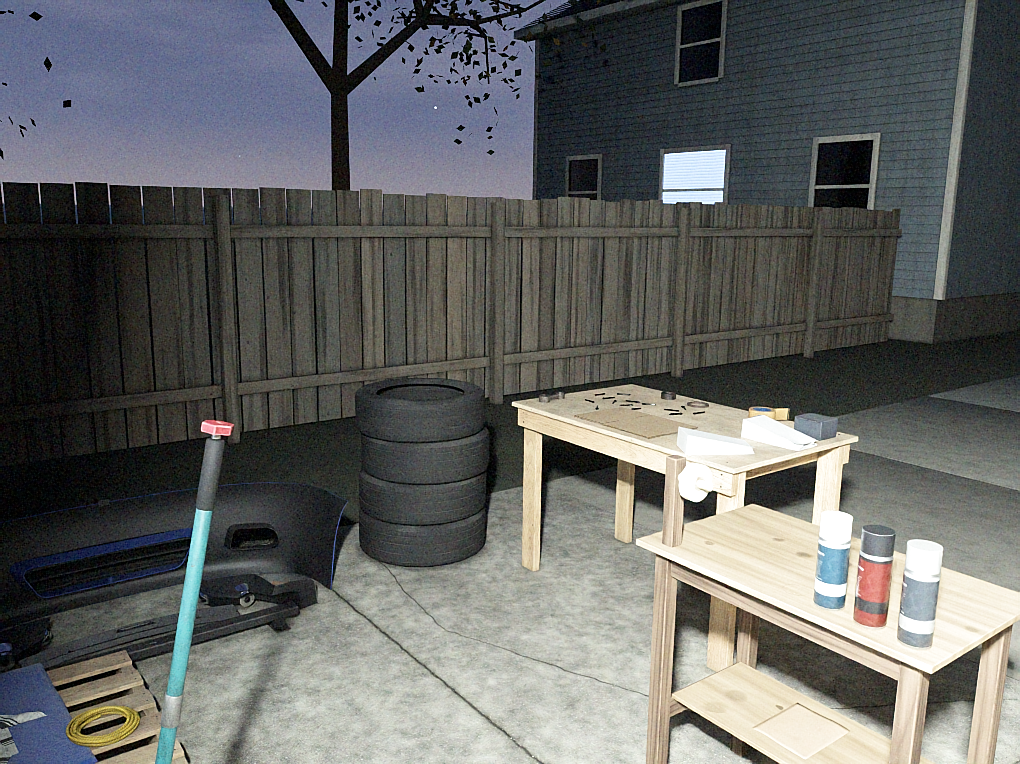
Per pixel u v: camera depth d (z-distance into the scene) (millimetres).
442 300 7175
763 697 2326
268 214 6149
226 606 3477
